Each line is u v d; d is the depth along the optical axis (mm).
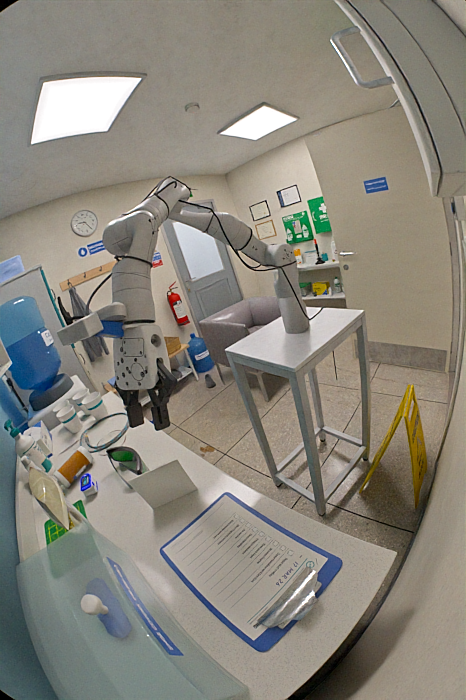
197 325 3200
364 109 1531
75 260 2047
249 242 761
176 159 2168
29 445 498
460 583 103
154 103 1049
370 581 191
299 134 2190
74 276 2053
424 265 1404
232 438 1828
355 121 1150
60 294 1987
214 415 2167
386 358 2004
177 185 559
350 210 1612
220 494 401
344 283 1990
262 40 606
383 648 152
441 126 93
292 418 1833
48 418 834
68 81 486
